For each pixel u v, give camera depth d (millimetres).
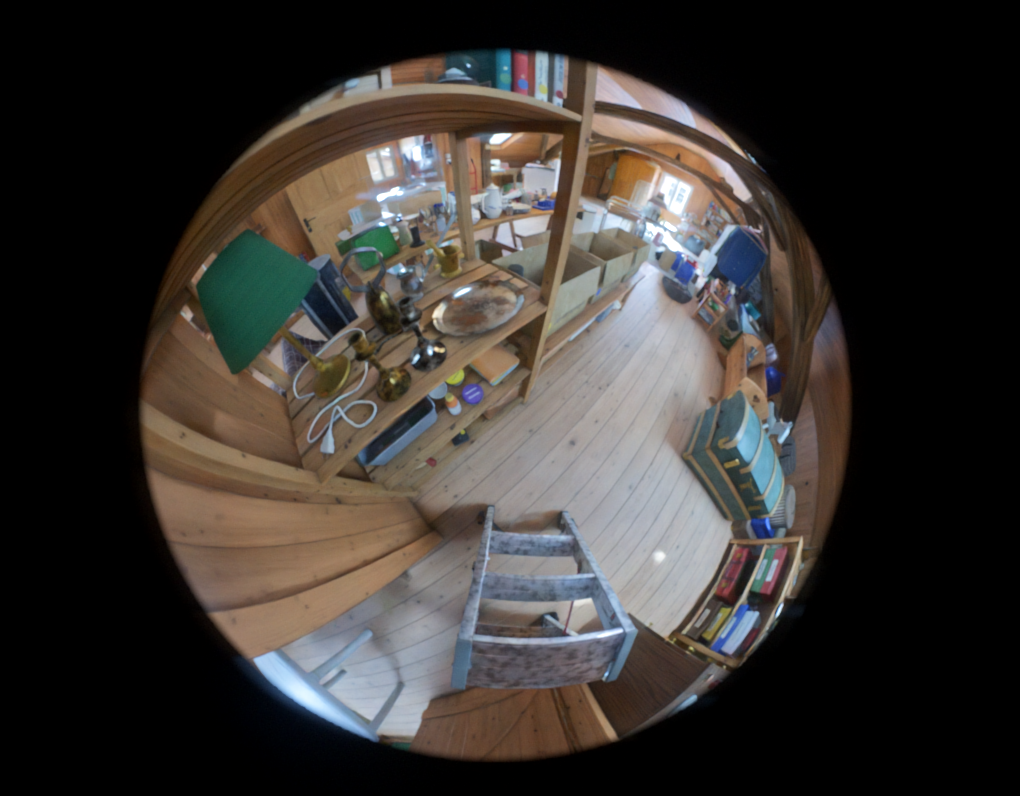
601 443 1178
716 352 1521
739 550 590
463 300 587
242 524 139
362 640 539
